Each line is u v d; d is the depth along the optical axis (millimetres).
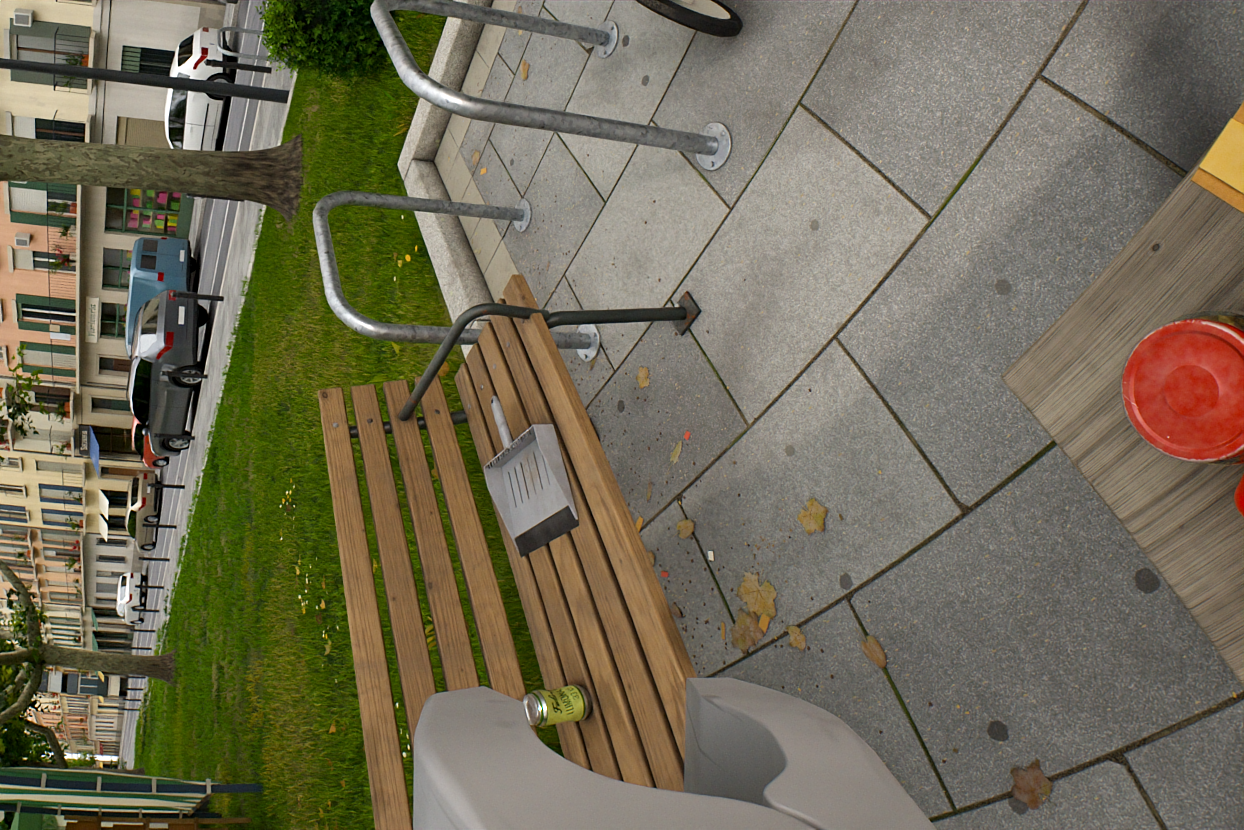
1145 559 541
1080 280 704
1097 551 604
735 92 1475
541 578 1274
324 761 3238
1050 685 606
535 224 2336
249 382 7328
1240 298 205
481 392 1669
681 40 1678
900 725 803
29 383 14825
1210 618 185
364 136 4110
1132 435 249
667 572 1446
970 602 762
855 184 1130
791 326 1243
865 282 1083
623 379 1760
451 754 112
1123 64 660
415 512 1508
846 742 90
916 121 1008
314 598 3901
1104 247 675
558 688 1073
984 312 848
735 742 112
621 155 1900
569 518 1222
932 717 757
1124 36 658
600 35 1988
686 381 1522
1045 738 585
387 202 2331
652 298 1694
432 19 3183
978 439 819
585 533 1170
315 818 3205
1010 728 637
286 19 3781
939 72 966
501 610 1296
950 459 858
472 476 2280
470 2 2837
